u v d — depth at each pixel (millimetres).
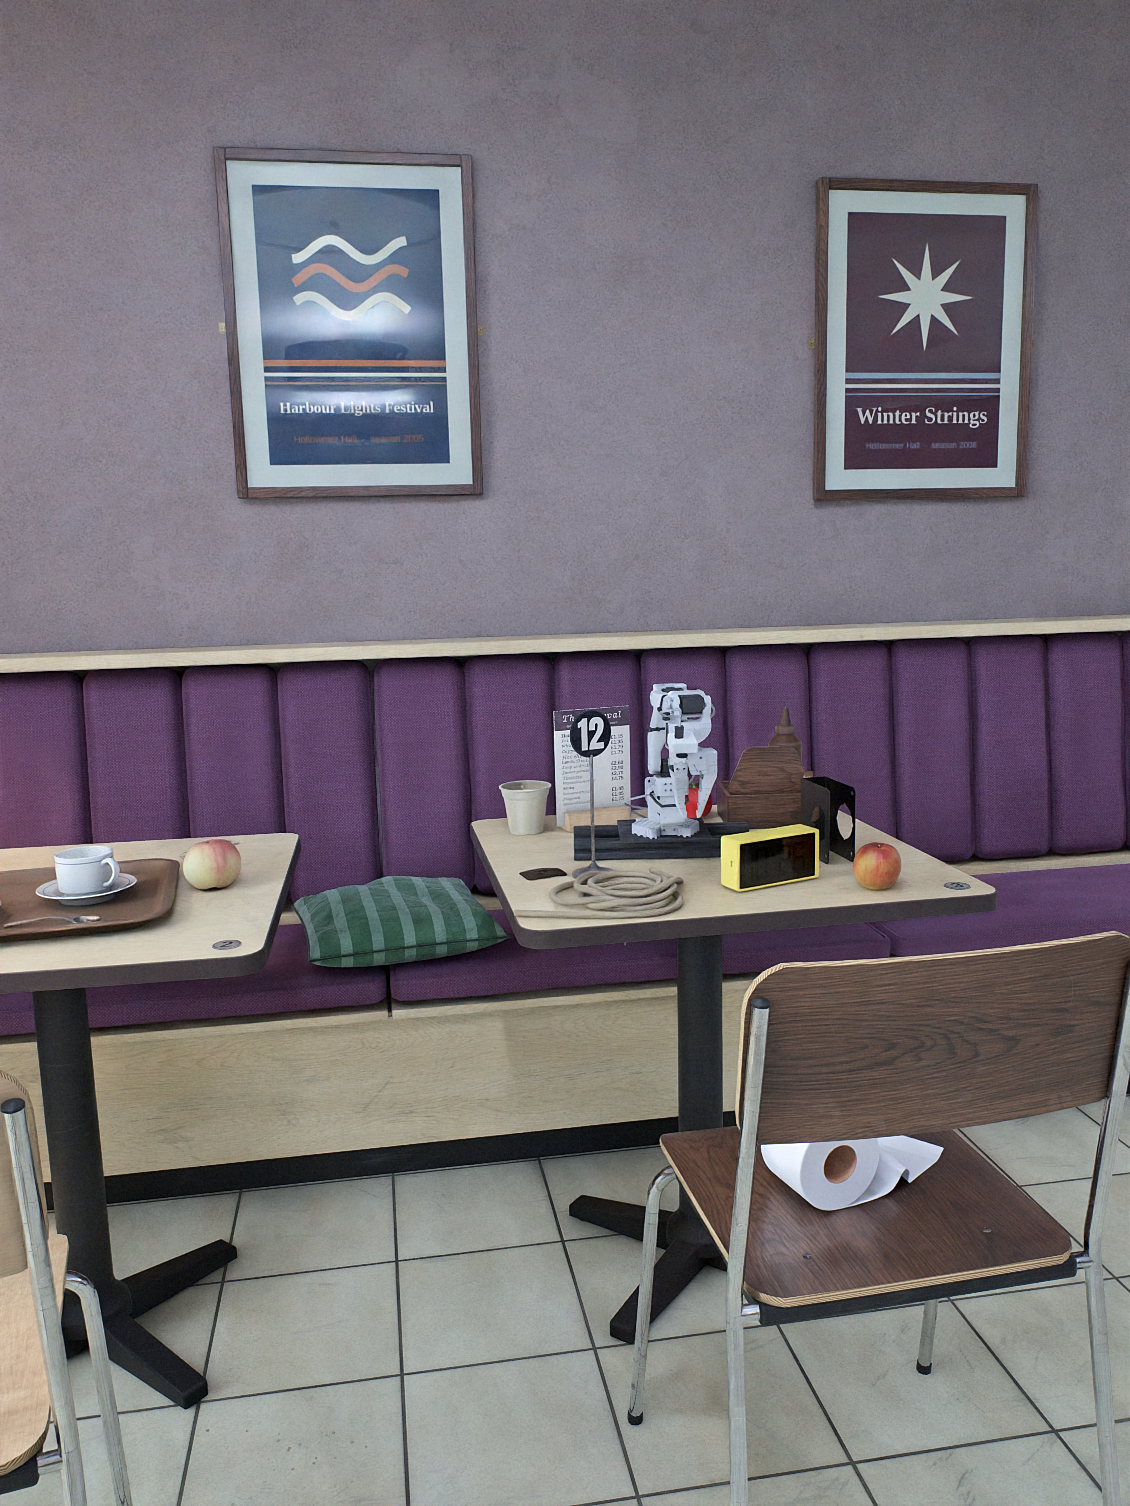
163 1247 2138
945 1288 1274
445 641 2613
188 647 2647
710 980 1942
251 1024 2193
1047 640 2891
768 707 2751
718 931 1592
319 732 2581
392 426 2630
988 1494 1533
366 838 2611
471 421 2647
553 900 1667
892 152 2733
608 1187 2305
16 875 1829
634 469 2751
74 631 2601
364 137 2538
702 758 1666
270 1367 1810
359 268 2565
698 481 2781
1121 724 2922
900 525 2883
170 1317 1937
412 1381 1771
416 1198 2282
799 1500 1530
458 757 2633
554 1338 1861
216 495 2605
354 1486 1572
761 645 2761
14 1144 951
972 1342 1827
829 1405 1700
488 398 2670
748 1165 1177
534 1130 2350
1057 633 2900
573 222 2639
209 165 2496
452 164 2553
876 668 2791
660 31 2605
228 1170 2319
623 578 2789
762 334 2751
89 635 2608
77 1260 1827
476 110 2567
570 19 2569
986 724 2845
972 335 2822
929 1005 1160
